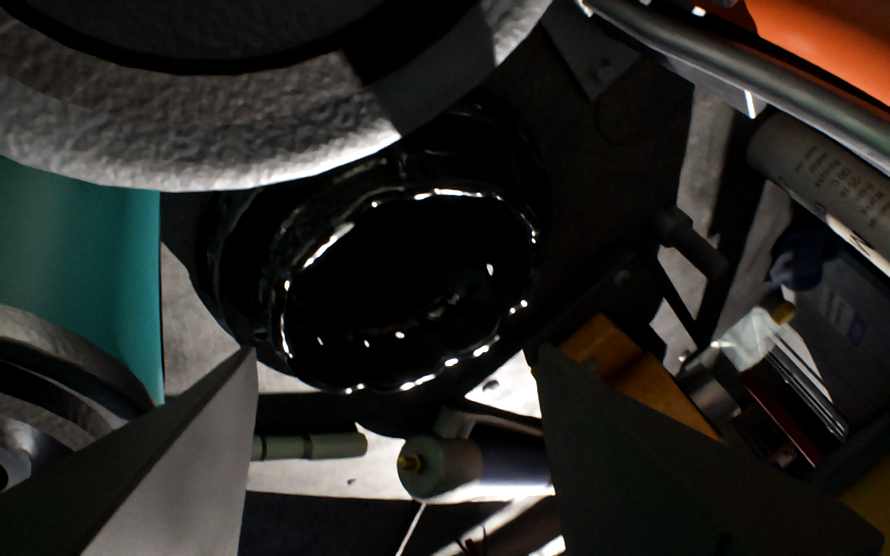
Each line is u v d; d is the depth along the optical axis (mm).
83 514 51
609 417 83
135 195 126
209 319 257
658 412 83
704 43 140
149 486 62
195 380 284
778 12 128
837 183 297
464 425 433
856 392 1084
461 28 63
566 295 381
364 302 289
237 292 220
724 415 395
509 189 218
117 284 96
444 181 195
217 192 206
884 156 101
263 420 340
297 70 55
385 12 57
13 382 69
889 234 267
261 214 198
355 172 201
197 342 265
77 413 79
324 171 197
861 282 664
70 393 80
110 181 55
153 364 102
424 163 204
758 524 53
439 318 311
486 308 296
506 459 469
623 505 76
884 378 833
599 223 342
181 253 223
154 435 70
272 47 58
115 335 87
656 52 194
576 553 93
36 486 54
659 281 443
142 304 106
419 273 291
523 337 390
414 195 192
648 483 69
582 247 354
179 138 57
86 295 84
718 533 53
